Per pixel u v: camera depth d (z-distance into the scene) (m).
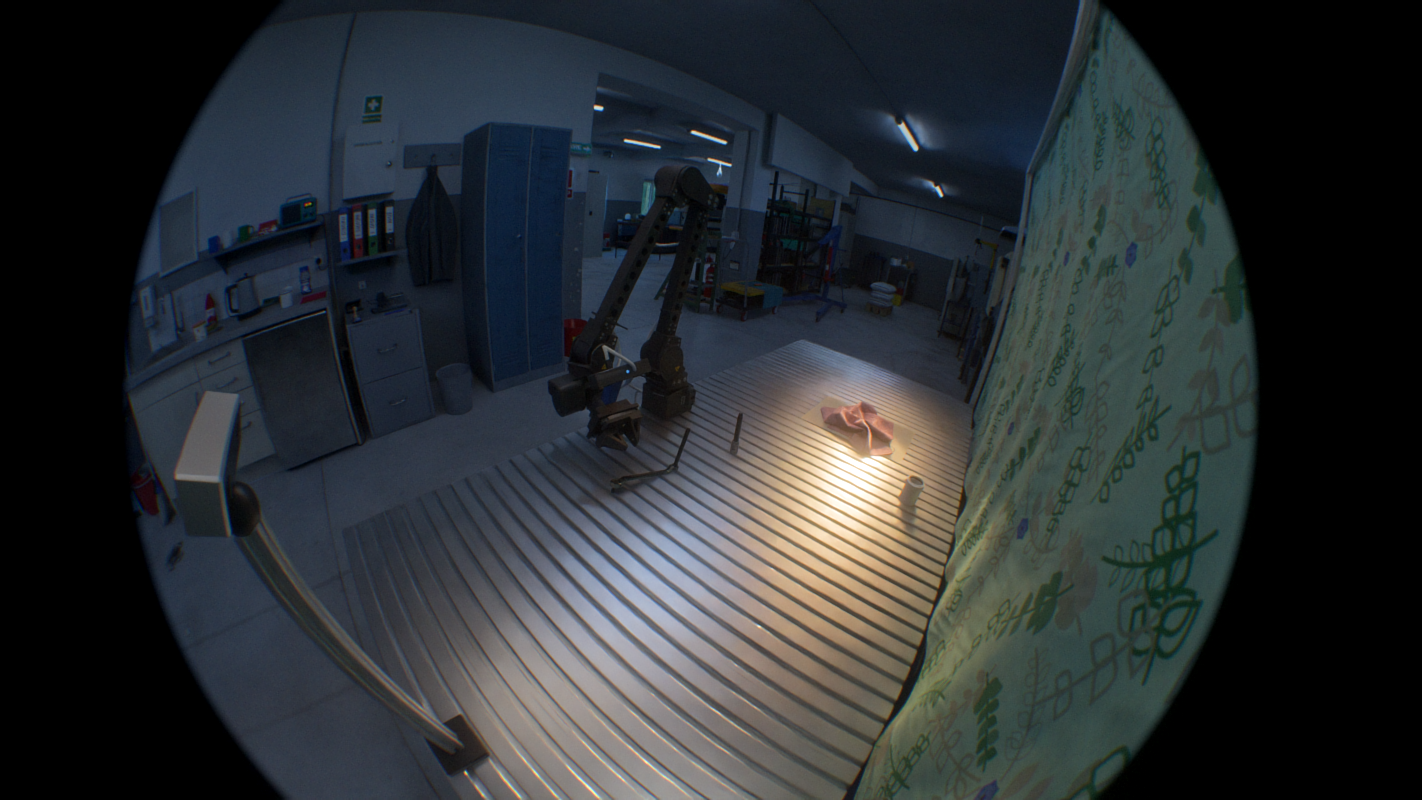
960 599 0.406
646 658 0.425
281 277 1.399
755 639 0.464
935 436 1.023
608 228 10.369
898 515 0.709
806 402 1.134
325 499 1.369
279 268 1.366
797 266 6.344
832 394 1.200
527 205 2.206
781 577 0.566
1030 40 0.873
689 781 0.283
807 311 5.796
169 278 0.630
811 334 4.671
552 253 2.506
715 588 0.539
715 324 4.529
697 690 0.395
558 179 2.287
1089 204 0.286
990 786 0.100
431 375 2.572
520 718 0.320
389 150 1.579
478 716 0.306
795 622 0.496
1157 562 0.077
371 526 0.513
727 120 4.039
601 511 0.657
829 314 5.848
